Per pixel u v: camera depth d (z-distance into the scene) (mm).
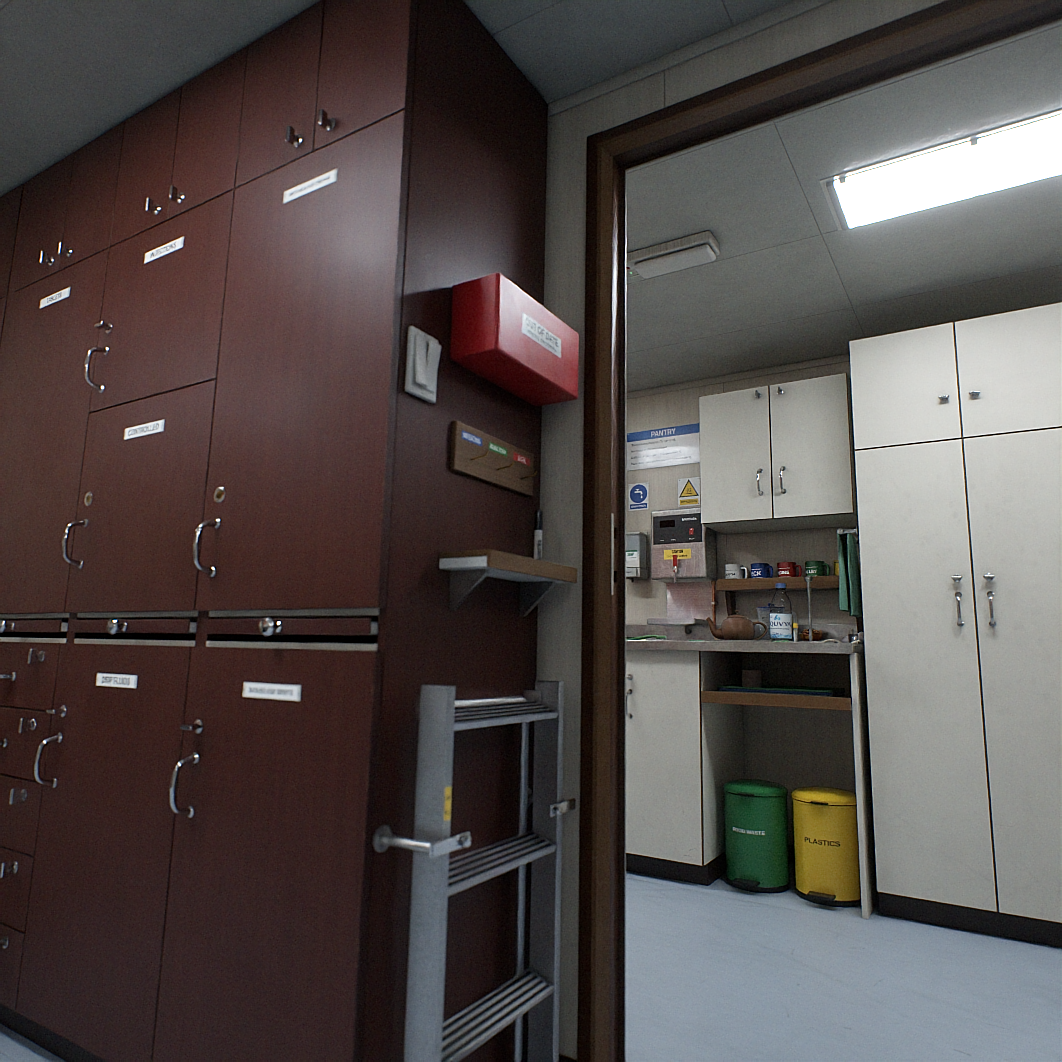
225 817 1338
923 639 2577
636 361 3500
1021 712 2400
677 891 2762
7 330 2120
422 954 1148
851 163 2067
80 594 1704
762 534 3438
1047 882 2301
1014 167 2043
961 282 2703
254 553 1406
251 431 1466
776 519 3119
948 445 2626
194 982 1316
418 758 1208
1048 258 2530
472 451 1454
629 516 3806
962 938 2356
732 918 2490
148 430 1655
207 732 1399
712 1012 1831
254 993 1237
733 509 3199
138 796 1479
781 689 2806
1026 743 2381
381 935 1178
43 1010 1538
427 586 1331
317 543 1320
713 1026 1762
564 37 1664
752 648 2795
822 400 3072
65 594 1738
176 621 1507
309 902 1204
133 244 1817
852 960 2166
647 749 2978
